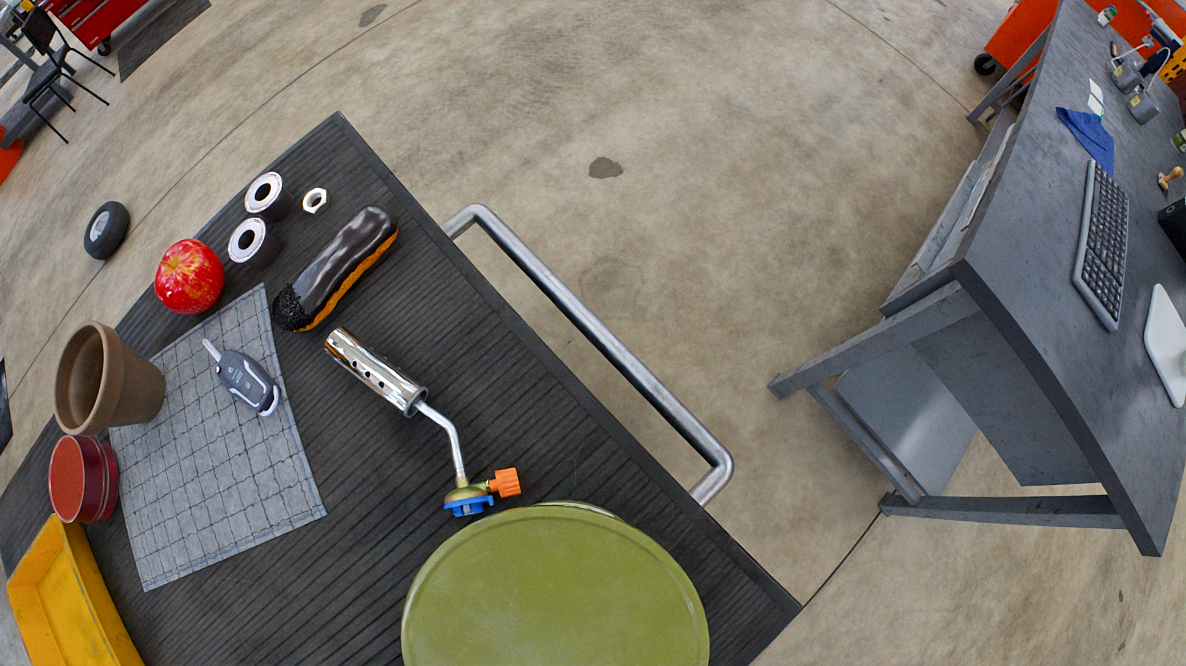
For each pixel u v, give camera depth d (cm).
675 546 32.5
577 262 147.6
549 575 20.0
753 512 124.4
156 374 33.5
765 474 127.8
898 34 199.6
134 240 151.0
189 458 32.7
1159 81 81.5
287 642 28.4
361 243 36.3
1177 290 49.6
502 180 157.2
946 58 197.1
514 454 34.5
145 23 219.6
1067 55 72.3
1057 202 53.3
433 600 19.4
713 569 31.9
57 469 26.5
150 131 173.9
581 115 167.1
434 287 38.7
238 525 31.2
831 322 142.9
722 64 179.3
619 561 20.3
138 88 189.0
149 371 32.3
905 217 157.4
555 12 189.2
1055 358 44.5
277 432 34.1
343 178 42.3
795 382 119.8
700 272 147.3
